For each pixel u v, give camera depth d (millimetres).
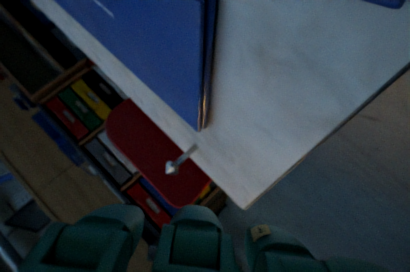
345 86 211
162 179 940
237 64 287
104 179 1757
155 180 939
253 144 375
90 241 58
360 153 1446
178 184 938
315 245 2643
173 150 959
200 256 61
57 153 2195
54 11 640
